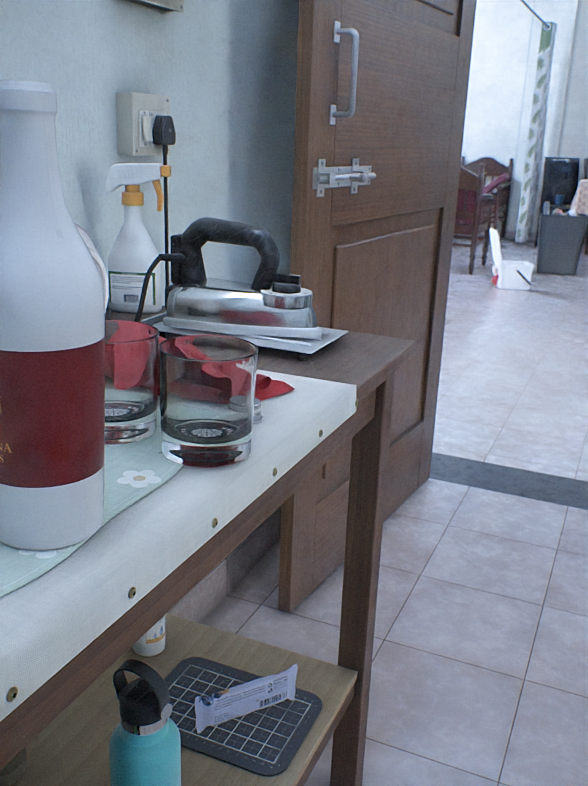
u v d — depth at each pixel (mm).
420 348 2292
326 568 1976
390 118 1809
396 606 1892
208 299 1052
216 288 1060
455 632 1801
